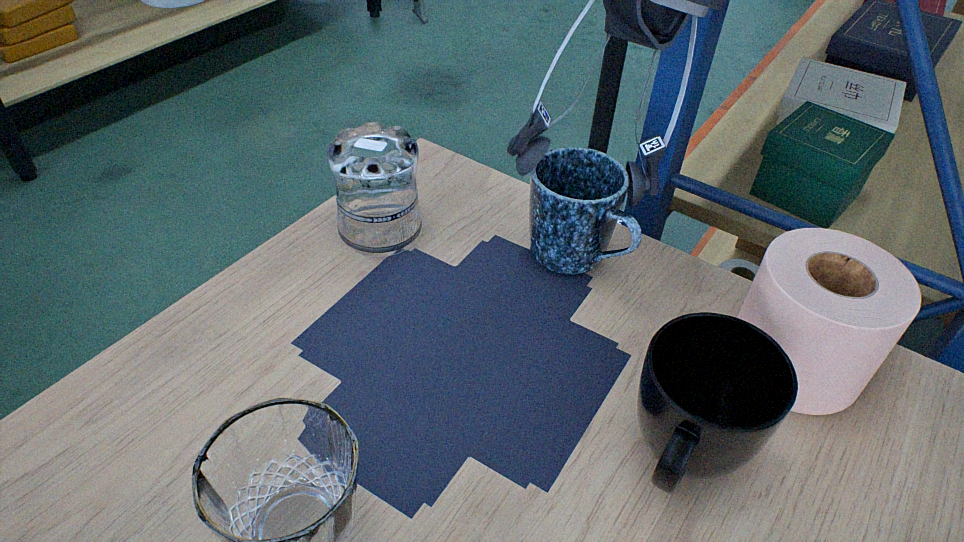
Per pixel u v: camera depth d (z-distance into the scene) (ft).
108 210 5.359
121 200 5.457
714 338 1.553
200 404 1.648
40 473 1.501
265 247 2.073
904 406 1.713
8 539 1.391
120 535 1.405
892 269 1.600
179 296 4.698
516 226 2.187
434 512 1.464
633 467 1.560
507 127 6.465
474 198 2.289
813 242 1.664
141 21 6.463
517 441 1.600
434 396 1.687
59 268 4.862
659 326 1.886
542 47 7.761
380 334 1.830
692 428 1.319
